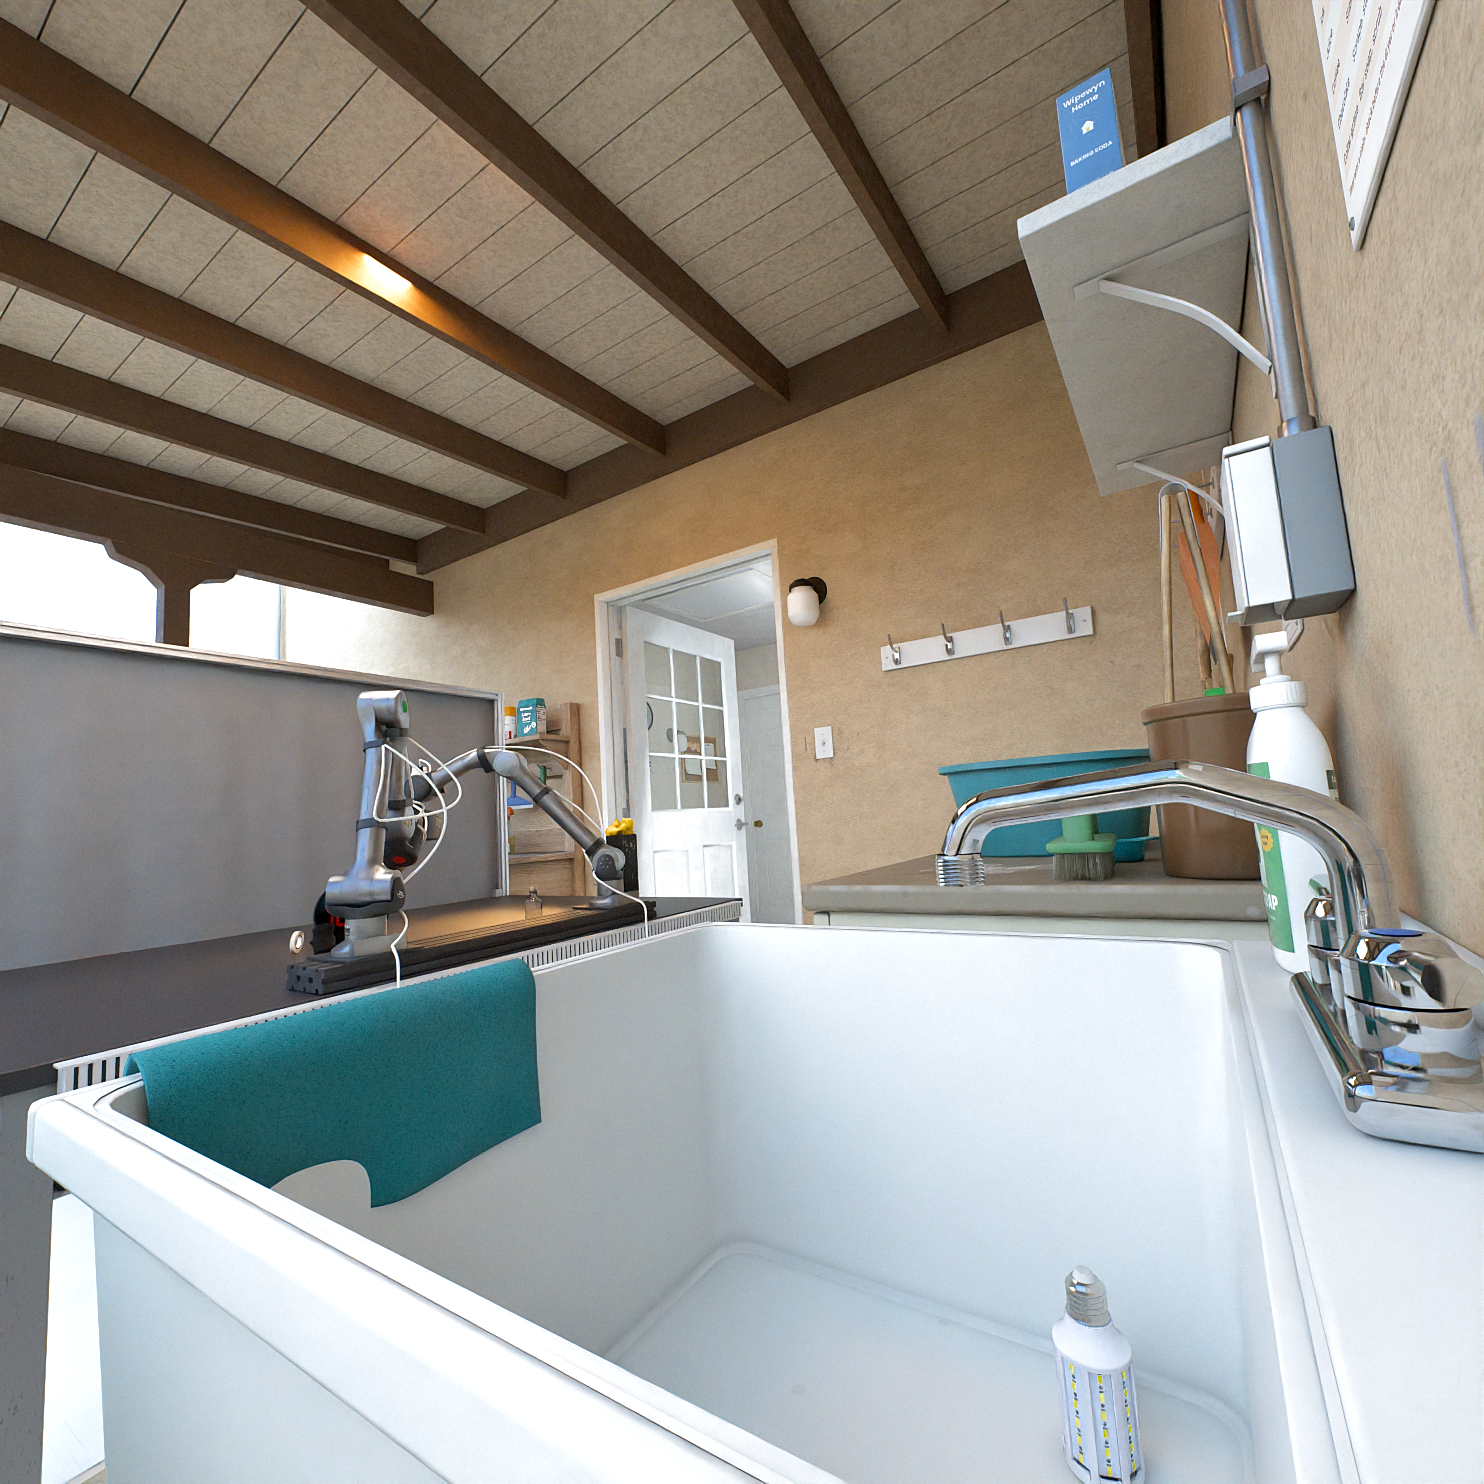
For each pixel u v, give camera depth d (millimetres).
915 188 1885
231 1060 400
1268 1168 221
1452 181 276
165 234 1821
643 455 3030
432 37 1404
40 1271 801
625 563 3109
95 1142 296
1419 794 415
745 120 1651
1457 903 374
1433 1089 221
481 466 2903
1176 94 1309
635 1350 600
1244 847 593
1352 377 440
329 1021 450
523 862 2844
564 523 3344
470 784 2603
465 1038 522
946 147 1770
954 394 2323
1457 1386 135
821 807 2510
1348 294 427
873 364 2448
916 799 2319
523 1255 542
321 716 2182
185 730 1878
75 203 1711
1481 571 295
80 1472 845
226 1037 409
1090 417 1043
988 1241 609
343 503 3432
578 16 1402
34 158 1591
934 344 2329
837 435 2557
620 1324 609
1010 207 1978
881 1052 679
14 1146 794
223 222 1801
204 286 2004
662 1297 654
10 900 1570
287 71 1456
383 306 1953
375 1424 174
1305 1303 161
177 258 1899
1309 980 345
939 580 2316
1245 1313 454
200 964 1462
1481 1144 214
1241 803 311
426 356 2394
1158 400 1009
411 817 1281
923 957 666
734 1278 686
